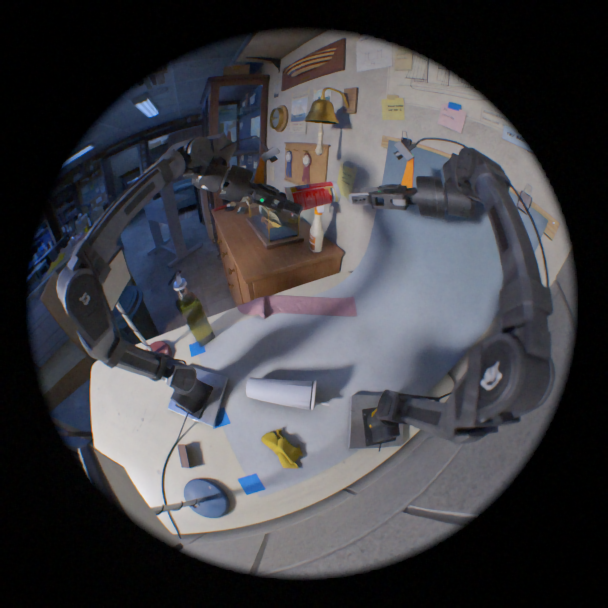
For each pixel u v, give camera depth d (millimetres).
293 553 95
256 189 334
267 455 371
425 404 214
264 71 687
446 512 61
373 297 690
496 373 87
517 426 80
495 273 312
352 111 464
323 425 432
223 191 322
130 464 252
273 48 360
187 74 707
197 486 269
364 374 532
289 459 349
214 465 333
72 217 2137
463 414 106
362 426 414
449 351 482
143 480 234
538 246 181
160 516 169
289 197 374
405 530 71
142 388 436
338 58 302
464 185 187
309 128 718
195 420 397
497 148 169
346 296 734
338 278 818
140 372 238
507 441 78
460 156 165
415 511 98
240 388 489
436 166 345
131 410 376
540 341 64
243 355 560
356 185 668
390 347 589
